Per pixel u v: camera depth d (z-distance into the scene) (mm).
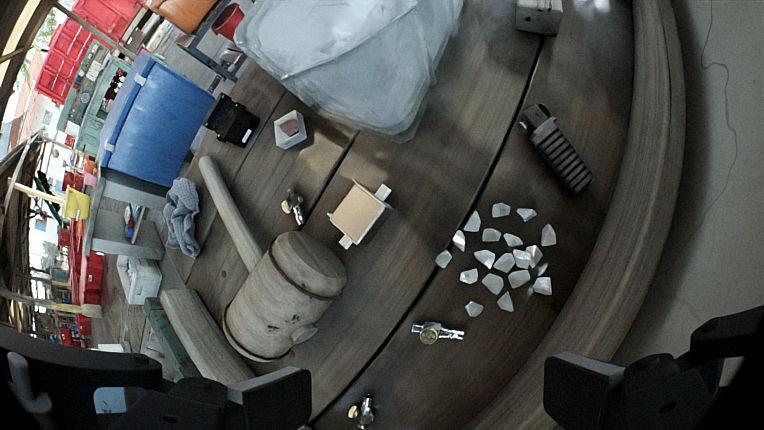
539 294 194
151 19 6011
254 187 372
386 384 213
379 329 241
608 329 97
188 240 355
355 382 225
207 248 376
